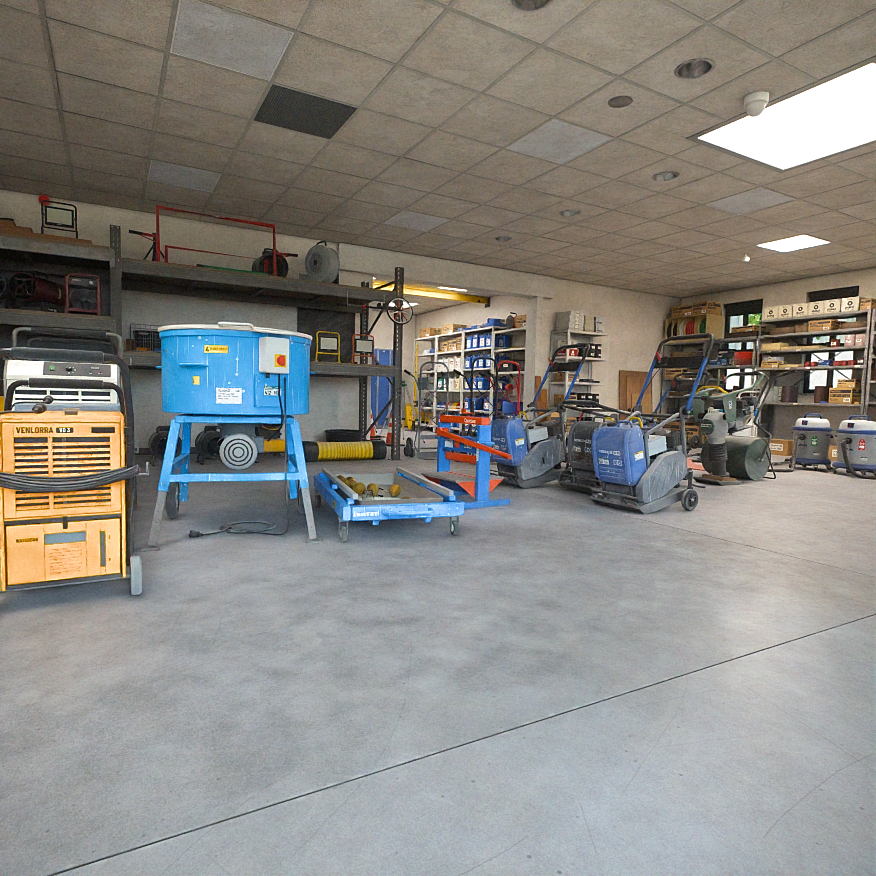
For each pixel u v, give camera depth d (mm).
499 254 7924
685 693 1490
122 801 1046
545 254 7857
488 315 11276
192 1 2948
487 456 3964
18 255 5537
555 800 1078
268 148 4686
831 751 1255
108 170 5256
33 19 3123
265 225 6038
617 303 10048
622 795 1097
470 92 3751
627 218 6236
